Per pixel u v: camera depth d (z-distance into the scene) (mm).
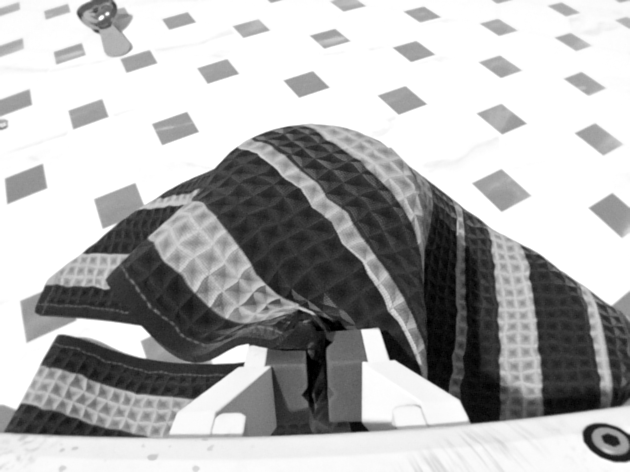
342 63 371
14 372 203
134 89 349
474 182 285
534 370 197
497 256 236
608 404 180
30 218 264
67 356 198
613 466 55
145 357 210
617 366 188
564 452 59
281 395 101
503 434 64
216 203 135
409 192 143
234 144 306
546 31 419
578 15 448
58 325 219
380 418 96
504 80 360
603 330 200
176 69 366
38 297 229
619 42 414
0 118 329
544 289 220
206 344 120
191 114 327
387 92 345
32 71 371
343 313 124
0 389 197
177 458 61
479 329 213
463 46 394
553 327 207
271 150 150
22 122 324
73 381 191
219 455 62
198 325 125
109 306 223
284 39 397
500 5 453
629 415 65
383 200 138
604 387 183
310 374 107
